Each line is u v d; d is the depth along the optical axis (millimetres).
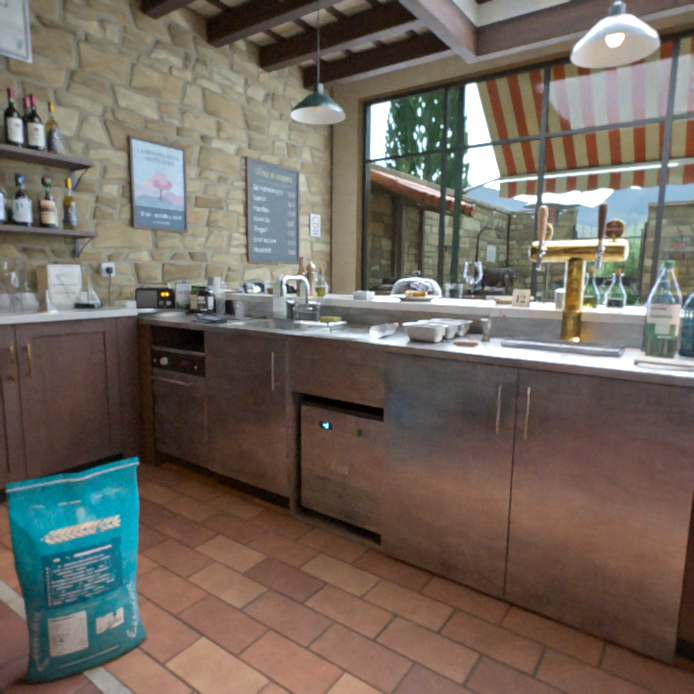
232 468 2520
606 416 1493
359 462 2122
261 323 2758
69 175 3033
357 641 1558
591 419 1518
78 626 1385
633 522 1482
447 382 1782
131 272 3417
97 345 2693
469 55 3792
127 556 1462
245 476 2469
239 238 4159
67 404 2592
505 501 1705
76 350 2604
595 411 1509
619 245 1792
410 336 2014
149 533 2186
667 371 1423
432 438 1841
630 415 1456
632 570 1498
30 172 2860
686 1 3052
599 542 1544
